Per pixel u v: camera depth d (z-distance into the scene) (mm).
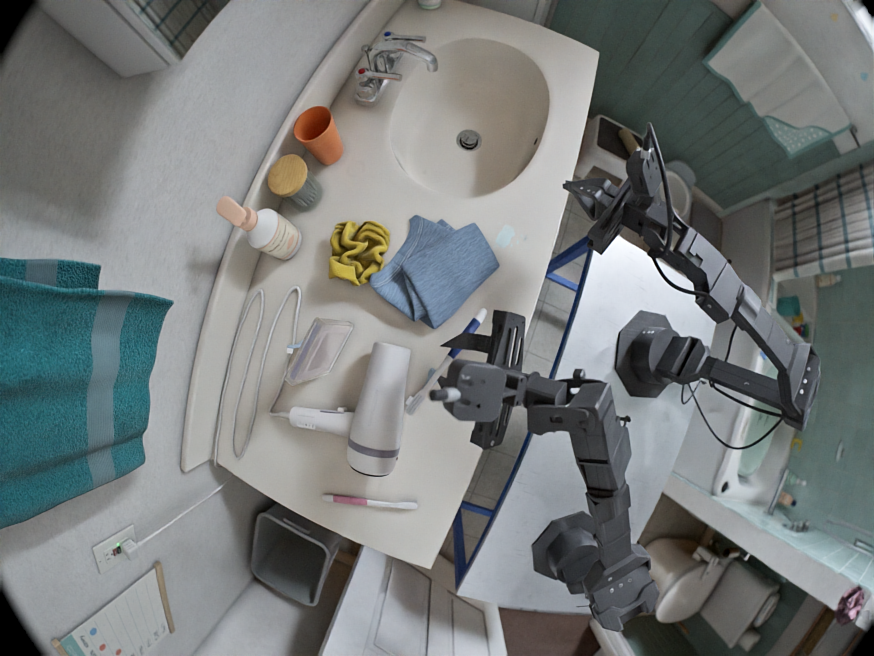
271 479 514
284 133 447
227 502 633
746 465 1072
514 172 661
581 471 283
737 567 843
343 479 516
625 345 660
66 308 125
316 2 341
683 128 1023
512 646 1302
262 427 517
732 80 587
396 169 536
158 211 274
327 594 1000
